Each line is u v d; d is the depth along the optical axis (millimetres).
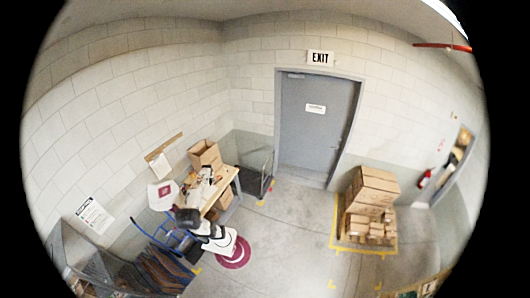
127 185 1018
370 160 1761
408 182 1481
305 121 2168
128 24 607
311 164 2560
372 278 875
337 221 1907
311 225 1942
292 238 1801
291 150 2605
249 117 2431
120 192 935
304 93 1934
